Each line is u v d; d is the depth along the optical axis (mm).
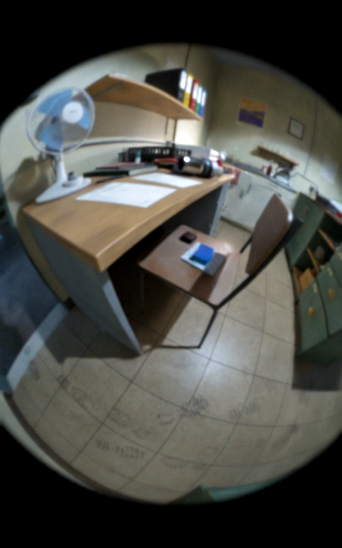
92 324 772
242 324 891
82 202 232
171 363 691
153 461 253
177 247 637
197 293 480
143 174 450
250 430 385
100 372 589
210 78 475
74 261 212
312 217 999
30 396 290
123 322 337
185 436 396
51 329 670
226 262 608
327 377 490
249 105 775
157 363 683
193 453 309
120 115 411
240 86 521
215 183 460
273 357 719
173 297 991
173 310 922
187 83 281
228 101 859
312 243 1011
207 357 729
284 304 1036
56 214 196
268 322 909
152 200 241
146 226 194
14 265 941
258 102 655
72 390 464
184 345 771
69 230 159
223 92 741
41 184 327
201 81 484
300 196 1330
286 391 530
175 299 981
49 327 674
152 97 309
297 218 185
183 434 406
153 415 476
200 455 296
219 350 762
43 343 587
